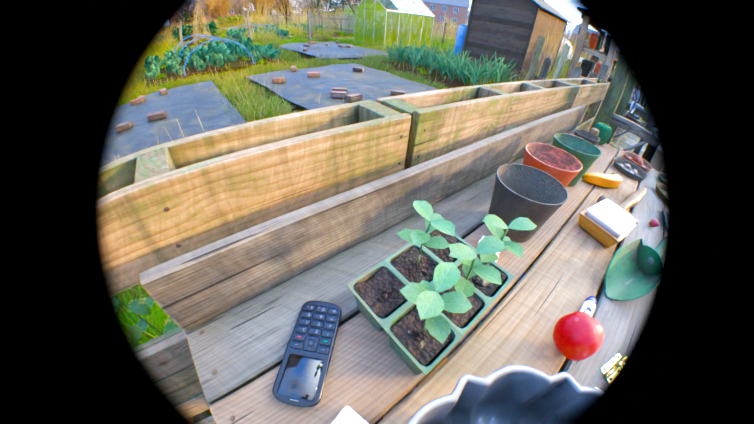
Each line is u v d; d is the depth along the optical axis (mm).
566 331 280
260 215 358
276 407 243
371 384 271
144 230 258
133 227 247
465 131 596
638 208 601
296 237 331
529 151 582
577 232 506
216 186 293
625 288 389
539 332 330
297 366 267
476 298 317
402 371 285
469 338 322
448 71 5039
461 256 242
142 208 246
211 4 28624
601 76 1703
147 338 842
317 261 387
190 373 429
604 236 465
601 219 467
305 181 378
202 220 303
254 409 238
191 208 286
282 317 324
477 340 319
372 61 6190
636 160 828
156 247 278
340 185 429
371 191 378
